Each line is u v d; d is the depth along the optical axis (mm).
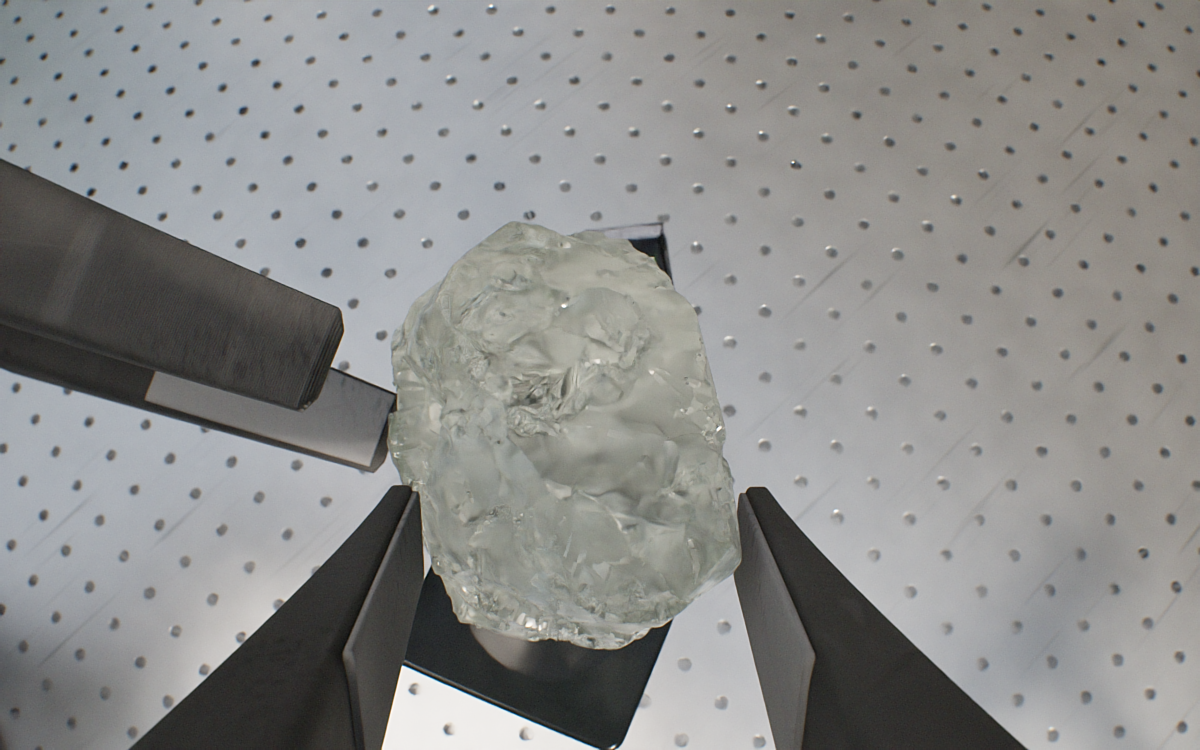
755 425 519
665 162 580
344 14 617
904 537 498
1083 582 486
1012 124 577
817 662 111
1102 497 500
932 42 598
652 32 604
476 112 587
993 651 477
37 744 470
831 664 108
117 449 523
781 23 604
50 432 528
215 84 602
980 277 544
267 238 564
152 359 152
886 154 571
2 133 599
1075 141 573
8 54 622
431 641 247
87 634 490
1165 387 519
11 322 151
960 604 485
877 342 533
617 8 611
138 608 494
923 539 497
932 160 569
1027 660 474
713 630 485
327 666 106
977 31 601
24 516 512
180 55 612
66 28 626
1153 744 456
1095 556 490
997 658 475
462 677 243
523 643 246
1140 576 486
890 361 529
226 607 494
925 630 482
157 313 152
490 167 574
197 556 503
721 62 595
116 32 625
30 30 628
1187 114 579
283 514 510
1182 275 542
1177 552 489
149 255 154
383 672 127
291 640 109
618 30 605
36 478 519
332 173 576
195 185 578
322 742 98
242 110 598
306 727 95
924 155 571
